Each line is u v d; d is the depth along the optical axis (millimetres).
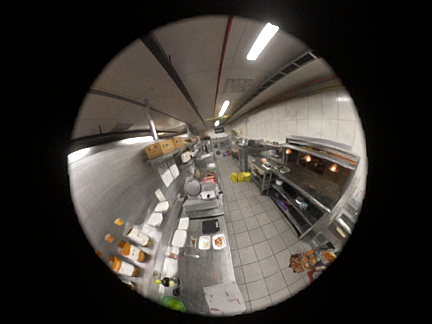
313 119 658
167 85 565
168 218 479
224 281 286
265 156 2320
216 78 664
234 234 1270
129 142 1383
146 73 291
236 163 4314
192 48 229
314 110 583
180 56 274
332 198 439
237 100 1452
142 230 374
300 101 743
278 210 1456
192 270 380
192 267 407
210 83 750
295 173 1178
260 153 2606
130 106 562
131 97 443
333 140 441
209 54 314
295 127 1052
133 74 223
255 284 399
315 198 600
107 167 253
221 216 927
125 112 598
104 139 748
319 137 652
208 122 3691
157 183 744
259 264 668
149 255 224
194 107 1067
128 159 434
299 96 714
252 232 1217
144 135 2162
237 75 629
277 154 1762
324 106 407
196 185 1220
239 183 2789
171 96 806
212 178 1852
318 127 622
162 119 1523
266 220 1352
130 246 166
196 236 714
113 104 338
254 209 1695
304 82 470
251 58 330
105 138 751
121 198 317
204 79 648
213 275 341
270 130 1799
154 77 379
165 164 960
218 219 893
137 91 422
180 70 424
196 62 379
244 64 444
